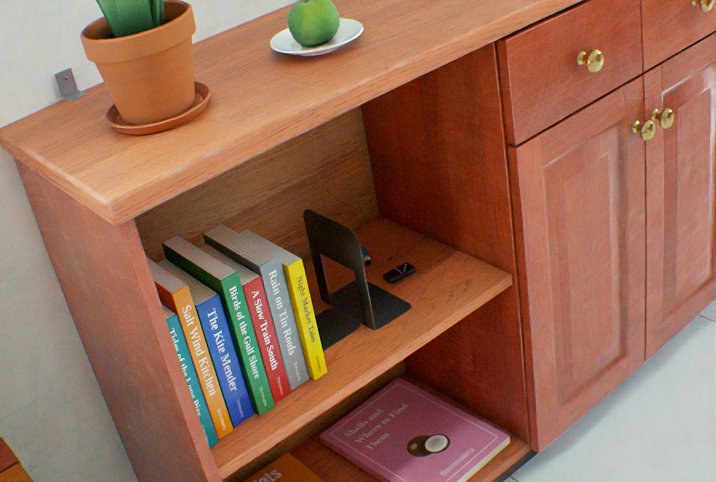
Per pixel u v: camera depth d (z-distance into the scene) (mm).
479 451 1579
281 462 1633
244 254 1206
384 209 1622
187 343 1135
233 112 1064
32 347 1297
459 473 1544
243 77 1155
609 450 1683
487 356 1579
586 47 1332
